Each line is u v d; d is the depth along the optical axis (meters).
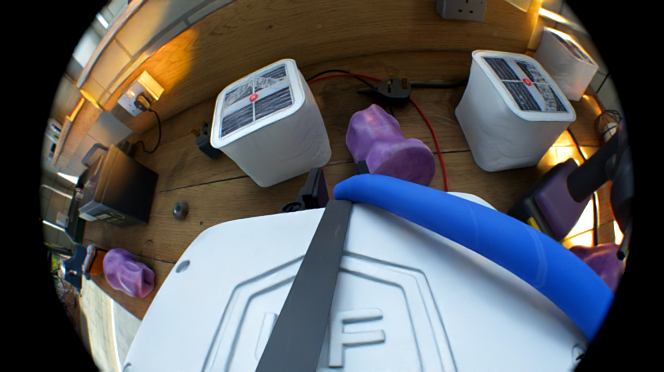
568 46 0.171
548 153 0.226
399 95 0.285
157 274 0.298
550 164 0.220
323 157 0.291
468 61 0.331
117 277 0.233
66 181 0.861
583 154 0.197
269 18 0.296
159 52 0.297
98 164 0.249
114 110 0.401
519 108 0.152
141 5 0.185
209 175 0.352
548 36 0.197
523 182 0.225
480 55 0.187
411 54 0.366
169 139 0.451
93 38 0.226
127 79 0.325
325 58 0.397
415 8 0.275
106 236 0.401
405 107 0.313
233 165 0.345
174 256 0.304
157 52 0.295
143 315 0.269
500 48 0.312
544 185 0.170
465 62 0.331
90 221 0.486
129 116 0.448
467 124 0.246
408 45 0.357
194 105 0.480
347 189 0.059
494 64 0.179
